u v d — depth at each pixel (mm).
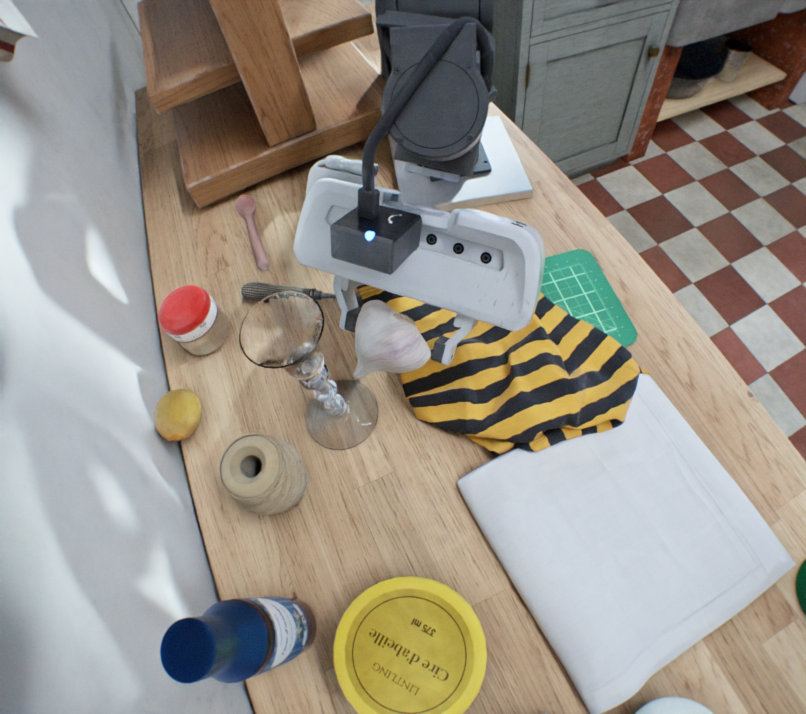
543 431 408
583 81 1327
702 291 1505
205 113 640
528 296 313
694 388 429
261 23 444
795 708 297
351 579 379
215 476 432
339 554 390
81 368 364
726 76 1761
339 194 341
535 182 576
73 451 309
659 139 1888
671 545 361
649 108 1597
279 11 441
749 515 365
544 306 482
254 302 527
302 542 397
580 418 402
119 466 360
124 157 689
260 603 292
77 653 229
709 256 1571
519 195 556
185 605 356
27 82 447
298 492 384
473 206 561
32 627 211
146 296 577
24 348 299
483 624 353
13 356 284
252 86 497
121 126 729
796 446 1224
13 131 386
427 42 224
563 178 576
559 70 1257
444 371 446
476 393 437
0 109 377
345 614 316
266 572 386
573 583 343
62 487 281
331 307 513
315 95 627
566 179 575
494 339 466
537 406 395
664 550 360
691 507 374
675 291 1515
